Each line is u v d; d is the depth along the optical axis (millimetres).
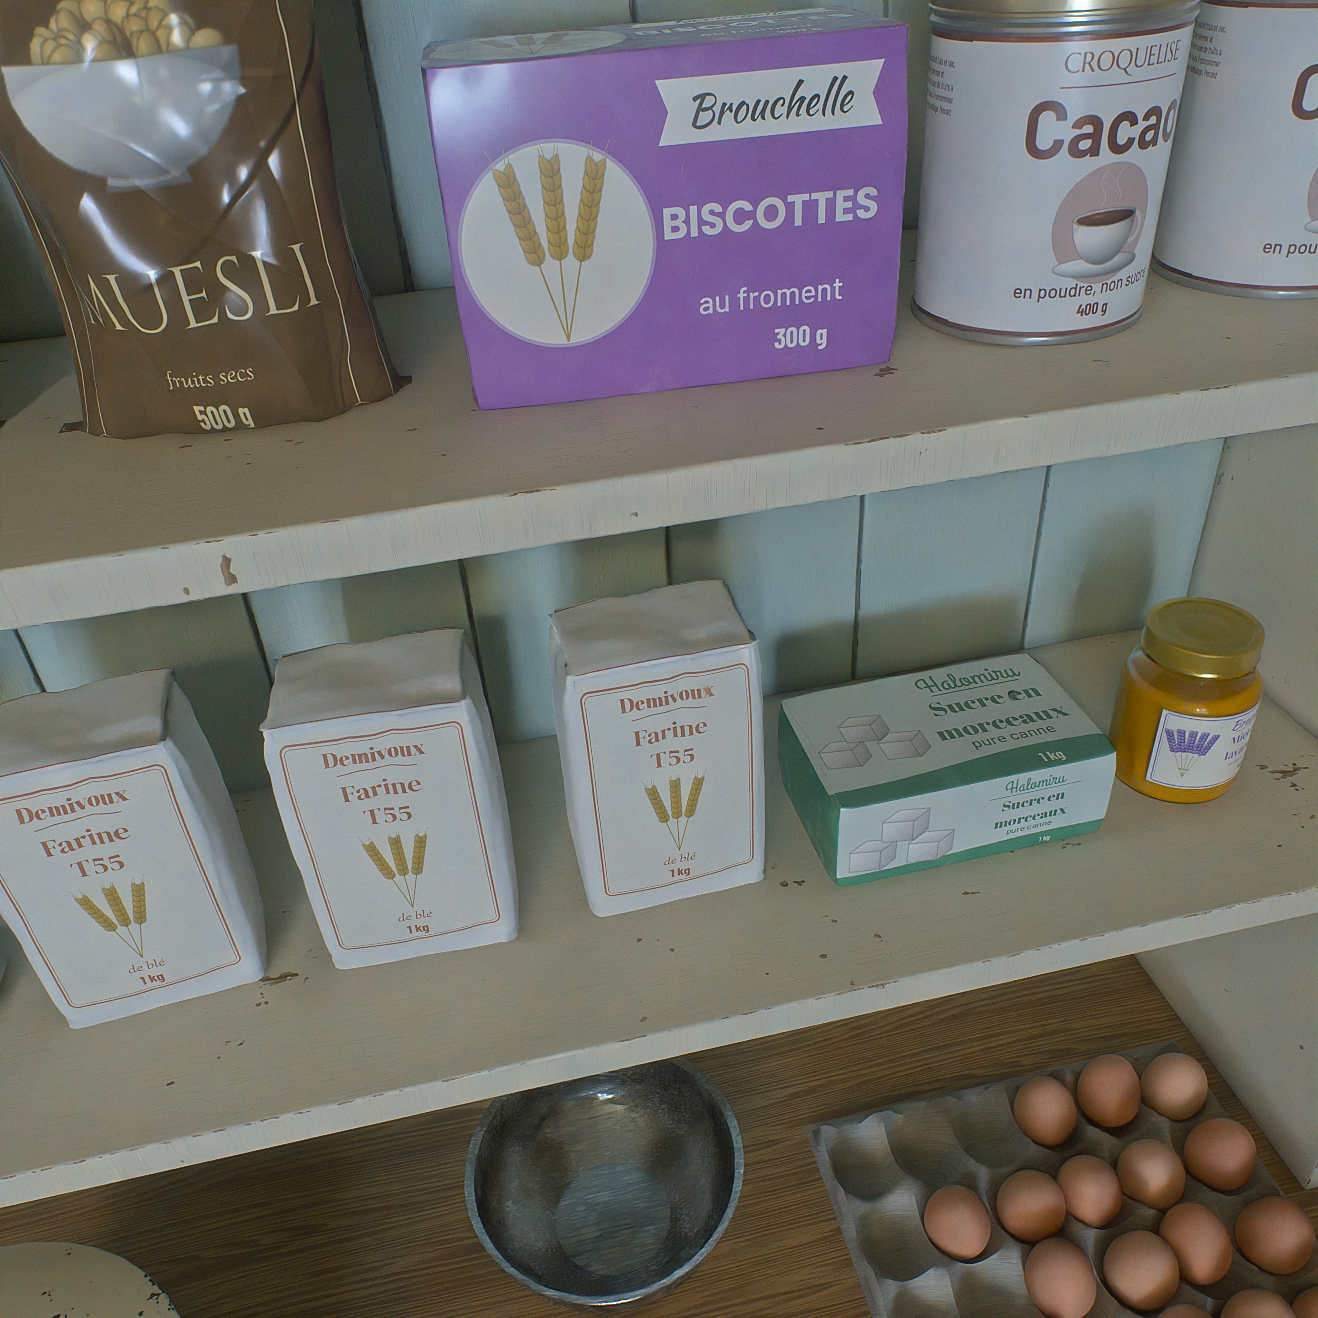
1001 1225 774
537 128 380
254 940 583
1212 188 478
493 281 407
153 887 535
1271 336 448
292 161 385
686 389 442
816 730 643
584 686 532
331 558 375
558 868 649
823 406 419
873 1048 906
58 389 487
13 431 450
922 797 595
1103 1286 724
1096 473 727
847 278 426
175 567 365
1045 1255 710
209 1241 810
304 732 513
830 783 605
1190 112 480
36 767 489
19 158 365
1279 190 461
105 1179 526
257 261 393
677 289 418
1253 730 709
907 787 599
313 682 526
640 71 376
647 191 397
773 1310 747
